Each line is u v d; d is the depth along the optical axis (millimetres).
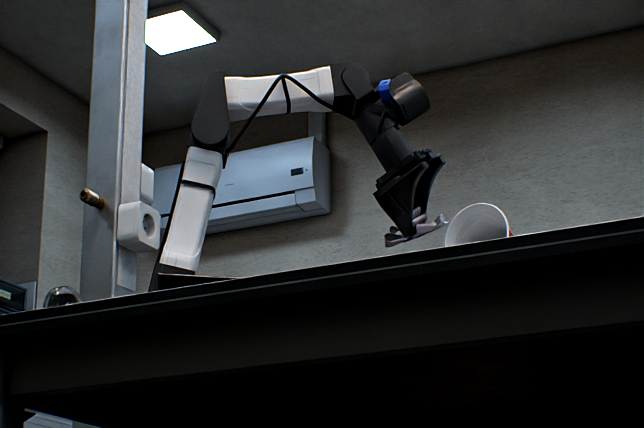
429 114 5120
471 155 4976
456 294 1254
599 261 1179
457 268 1206
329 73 1912
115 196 1962
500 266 1192
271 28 4788
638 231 1134
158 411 1823
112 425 1705
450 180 4986
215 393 1802
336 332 1304
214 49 4954
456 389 1794
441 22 4757
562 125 4832
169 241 1814
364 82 1903
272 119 5479
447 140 5046
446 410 1963
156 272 1790
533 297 1216
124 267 1946
